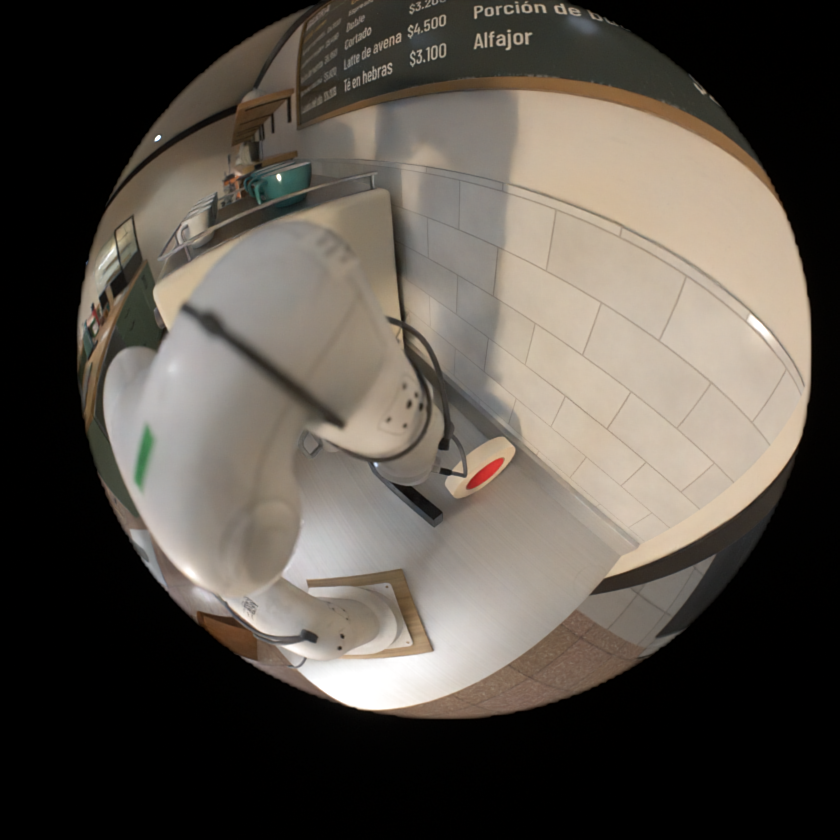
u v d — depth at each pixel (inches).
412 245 20.75
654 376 10.22
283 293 3.15
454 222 16.21
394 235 22.11
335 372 4.13
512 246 13.78
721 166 4.32
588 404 14.04
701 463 8.86
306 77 21.23
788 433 3.93
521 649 10.60
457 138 13.13
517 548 16.69
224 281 2.94
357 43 12.57
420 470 12.33
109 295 44.56
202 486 2.11
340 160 23.82
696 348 8.10
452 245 17.32
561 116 8.39
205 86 23.93
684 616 17.20
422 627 12.16
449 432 11.95
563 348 14.03
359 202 16.98
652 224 8.05
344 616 6.92
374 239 19.27
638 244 8.66
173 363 2.38
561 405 15.74
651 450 11.40
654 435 11.04
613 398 12.53
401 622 11.75
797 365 3.52
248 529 2.41
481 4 5.36
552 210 11.02
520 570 15.43
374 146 19.15
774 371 4.84
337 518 18.11
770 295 4.58
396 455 7.78
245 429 2.74
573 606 12.68
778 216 2.63
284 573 14.13
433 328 23.61
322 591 11.48
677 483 10.31
